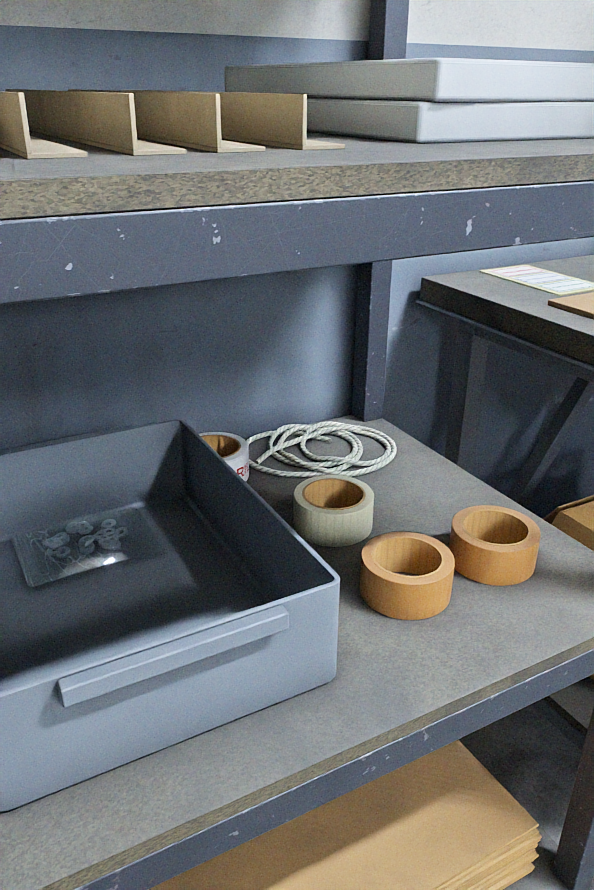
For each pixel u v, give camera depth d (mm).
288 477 1087
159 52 935
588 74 631
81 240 364
